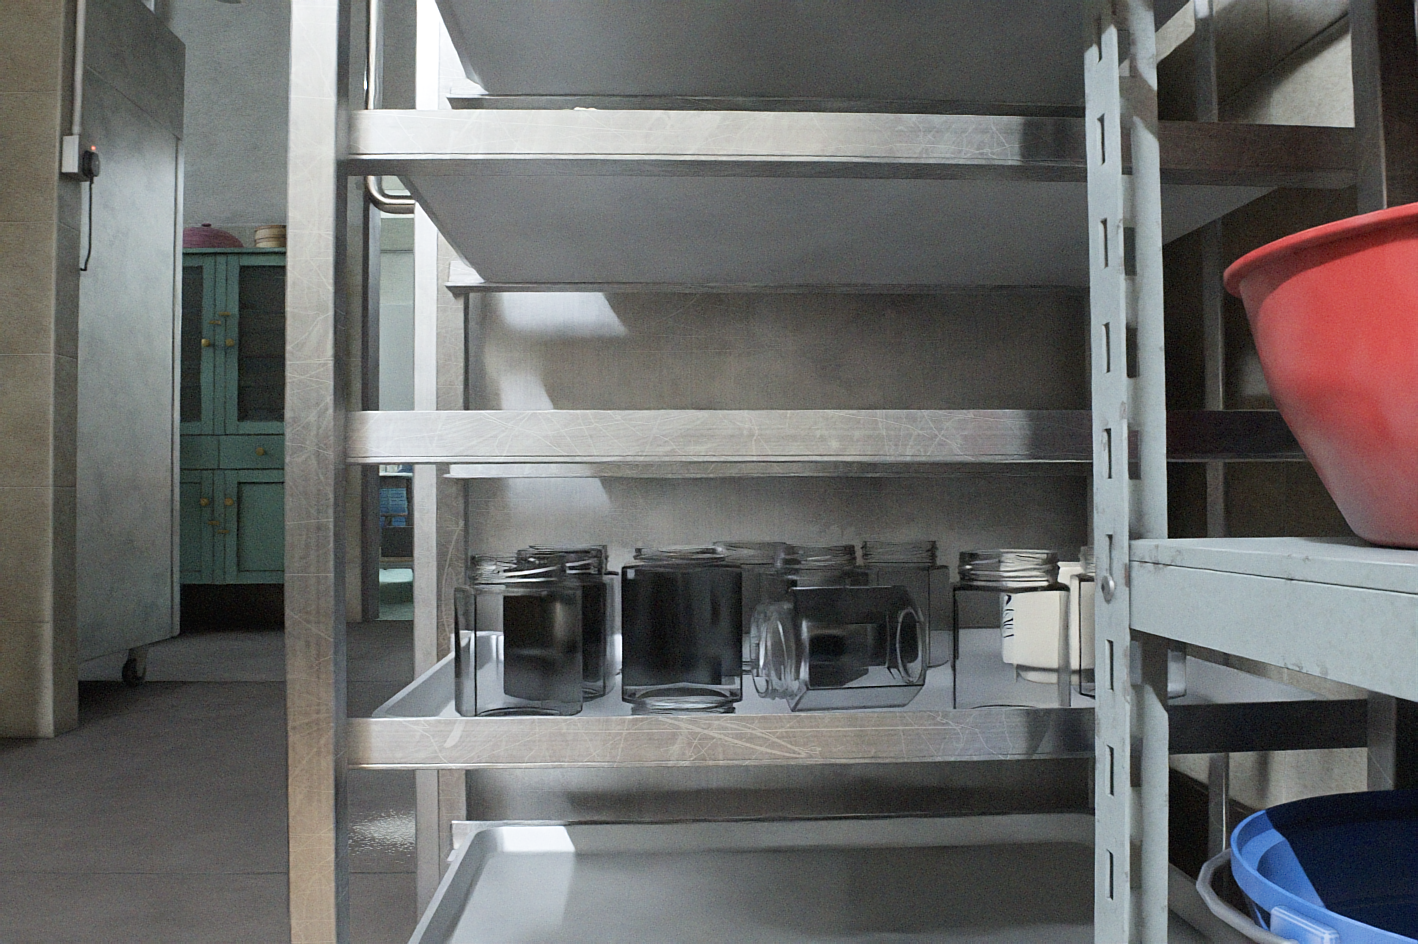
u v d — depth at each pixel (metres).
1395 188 0.605
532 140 0.608
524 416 0.604
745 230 0.785
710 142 0.612
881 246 0.835
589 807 1.047
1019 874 0.898
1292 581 0.391
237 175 5.106
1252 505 0.939
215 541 4.616
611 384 1.057
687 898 0.852
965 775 1.065
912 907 0.828
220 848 1.721
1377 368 0.378
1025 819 0.991
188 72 5.105
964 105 0.990
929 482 1.069
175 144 3.385
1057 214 0.741
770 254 0.862
